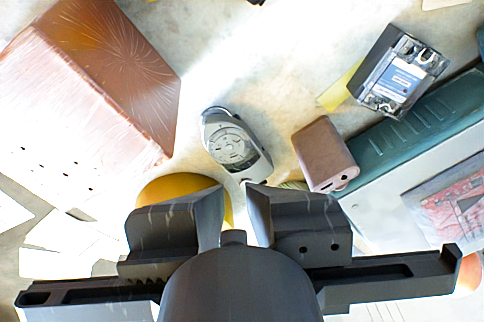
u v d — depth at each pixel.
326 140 0.281
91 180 0.203
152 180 0.327
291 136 0.314
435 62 0.263
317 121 0.303
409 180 0.283
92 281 0.139
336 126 0.315
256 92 0.282
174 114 0.224
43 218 1.345
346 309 0.140
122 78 0.186
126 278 0.130
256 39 0.254
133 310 0.128
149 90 0.208
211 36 0.249
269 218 0.146
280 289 0.099
